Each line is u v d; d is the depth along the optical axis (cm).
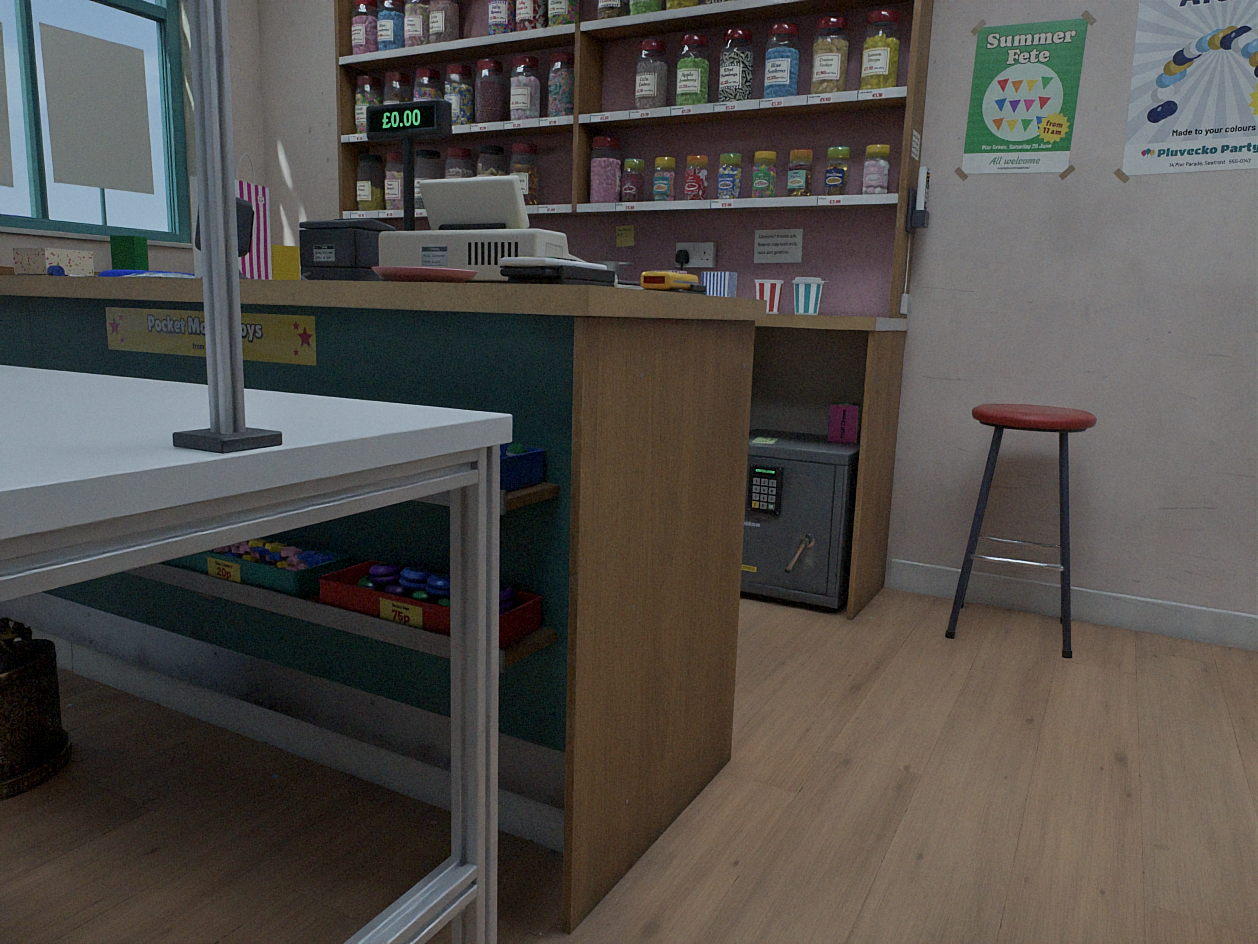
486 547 104.0
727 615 170.1
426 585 144.7
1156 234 252.4
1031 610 280.7
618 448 125.0
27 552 57.5
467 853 110.0
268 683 173.1
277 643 170.6
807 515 270.4
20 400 100.1
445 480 94.7
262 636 172.4
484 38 329.6
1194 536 258.1
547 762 142.6
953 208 276.8
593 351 116.2
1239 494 251.5
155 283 150.3
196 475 66.8
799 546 267.1
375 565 148.0
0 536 55.0
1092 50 253.6
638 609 136.2
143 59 377.6
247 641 174.8
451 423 93.1
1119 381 261.8
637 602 135.7
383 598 137.2
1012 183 268.0
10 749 163.2
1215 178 244.1
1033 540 279.0
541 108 340.4
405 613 135.3
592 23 308.0
